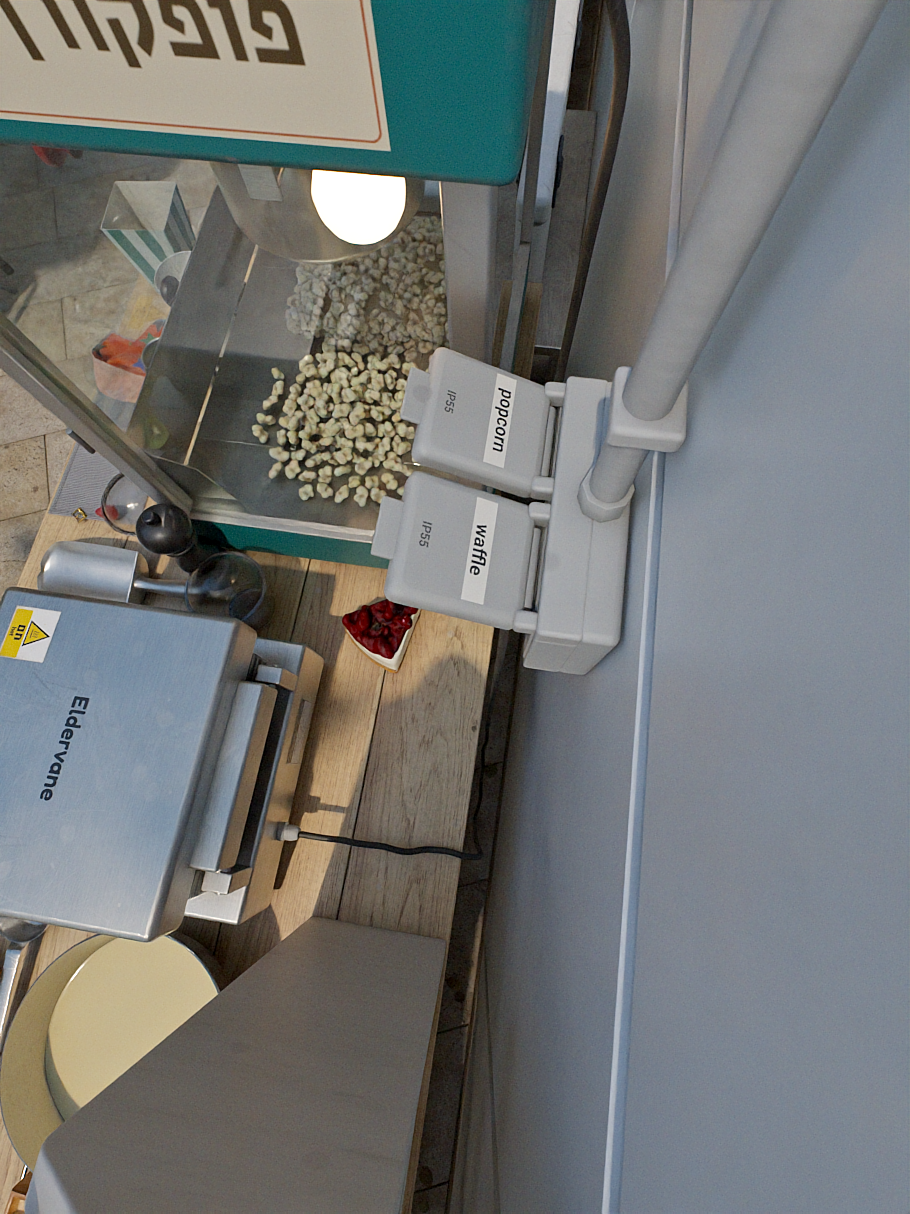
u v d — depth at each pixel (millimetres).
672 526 234
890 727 92
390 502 291
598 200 309
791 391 144
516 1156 401
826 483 122
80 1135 261
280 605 784
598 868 278
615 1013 218
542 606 294
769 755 130
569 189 1251
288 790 663
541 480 317
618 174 660
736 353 188
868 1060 87
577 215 1229
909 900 83
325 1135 288
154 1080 310
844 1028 93
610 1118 208
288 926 670
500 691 1540
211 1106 296
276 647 652
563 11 1017
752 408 168
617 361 456
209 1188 242
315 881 683
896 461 100
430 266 758
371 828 698
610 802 273
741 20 238
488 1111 633
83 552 790
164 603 790
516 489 320
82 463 854
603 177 298
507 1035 556
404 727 732
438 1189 1235
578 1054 266
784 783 122
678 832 179
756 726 138
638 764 242
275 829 637
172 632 545
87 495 838
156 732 519
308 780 717
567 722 451
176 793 503
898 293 106
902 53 116
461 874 1413
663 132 391
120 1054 596
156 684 531
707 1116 135
